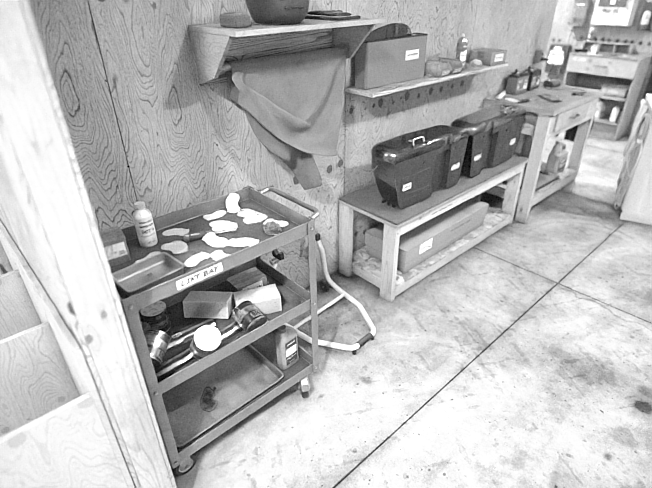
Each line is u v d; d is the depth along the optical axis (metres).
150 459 1.440
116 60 1.638
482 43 3.191
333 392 2.145
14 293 1.751
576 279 2.934
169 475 1.528
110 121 1.700
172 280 1.372
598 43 5.374
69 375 1.581
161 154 1.884
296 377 2.013
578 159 3.949
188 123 1.915
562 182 3.847
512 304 2.714
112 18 1.580
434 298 2.769
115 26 1.595
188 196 2.044
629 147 3.791
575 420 2.002
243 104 1.890
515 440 1.917
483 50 3.069
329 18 1.912
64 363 1.552
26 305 1.797
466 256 3.184
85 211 1.019
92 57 1.582
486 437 1.930
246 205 1.936
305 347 2.408
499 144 3.065
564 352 2.364
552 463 1.825
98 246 1.069
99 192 1.769
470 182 2.935
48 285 1.232
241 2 1.877
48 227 0.978
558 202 3.937
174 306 1.915
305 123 2.099
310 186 2.322
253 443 1.912
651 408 2.055
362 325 2.558
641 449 1.877
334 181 2.671
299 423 1.997
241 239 1.677
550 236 3.422
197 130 1.955
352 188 2.807
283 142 2.093
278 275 2.059
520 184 3.424
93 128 1.669
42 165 0.927
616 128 5.348
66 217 0.996
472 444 1.902
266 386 2.007
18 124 0.873
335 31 2.209
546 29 3.753
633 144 3.564
